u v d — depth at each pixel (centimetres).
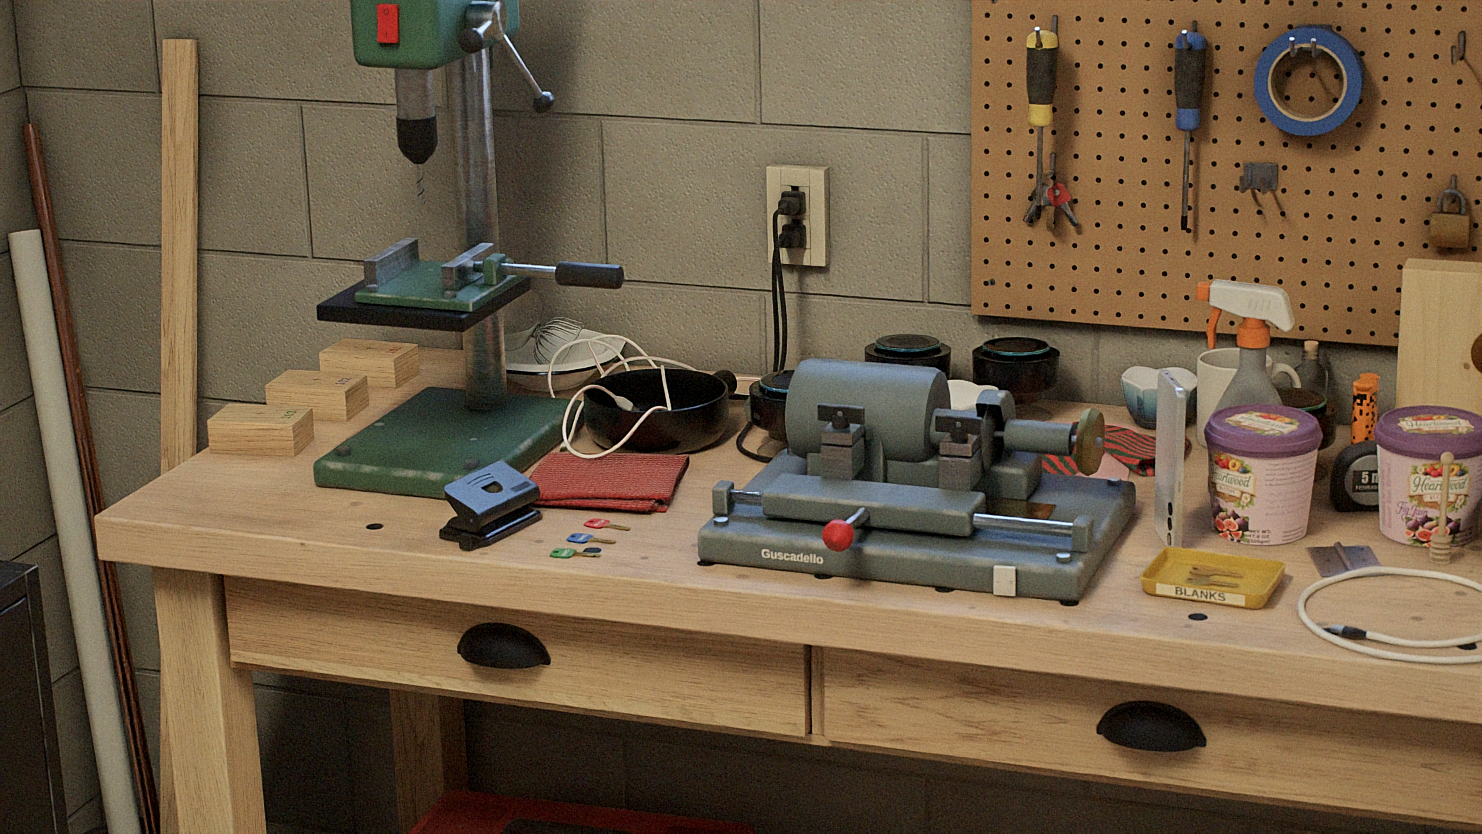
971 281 302.6
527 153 319.4
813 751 331.2
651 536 266.9
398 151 325.3
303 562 269.1
